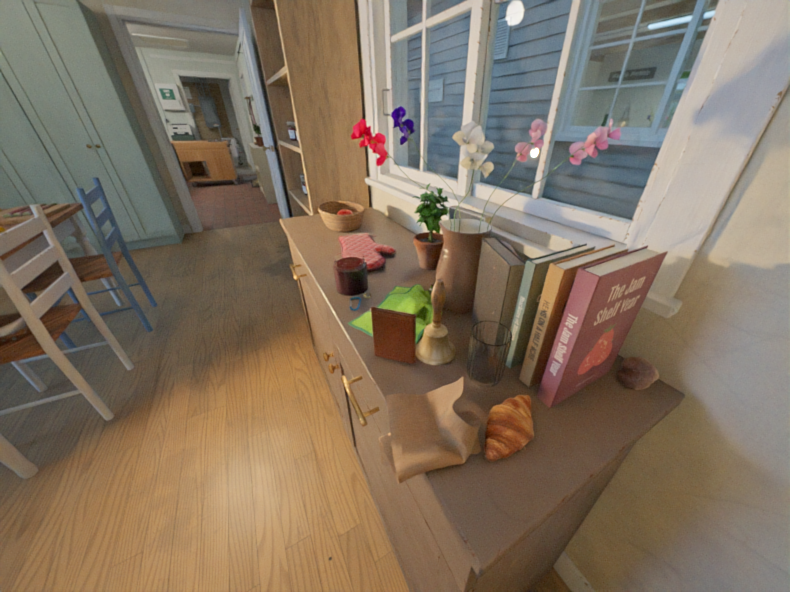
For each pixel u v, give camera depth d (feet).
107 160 9.068
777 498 1.452
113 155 9.101
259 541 3.291
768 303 1.315
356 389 2.518
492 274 1.738
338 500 3.654
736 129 1.244
